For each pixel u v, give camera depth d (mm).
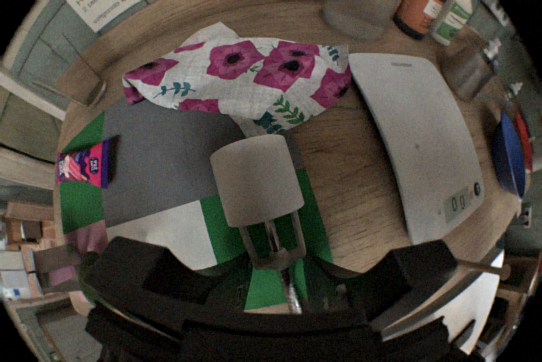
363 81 150
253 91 152
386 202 147
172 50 202
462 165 126
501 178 114
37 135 449
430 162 131
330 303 63
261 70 161
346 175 155
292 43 181
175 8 175
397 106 143
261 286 144
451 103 139
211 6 194
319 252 145
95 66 201
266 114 166
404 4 135
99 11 105
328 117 165
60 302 678
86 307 147
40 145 486
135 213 164
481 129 145
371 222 146
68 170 152
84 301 149
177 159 169
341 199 152
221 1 189
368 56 155
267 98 154
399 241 140
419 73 148
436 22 141
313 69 168
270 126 163
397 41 179
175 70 168
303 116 163
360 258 141
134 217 163
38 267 71
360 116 163
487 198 128
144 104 187
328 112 166
